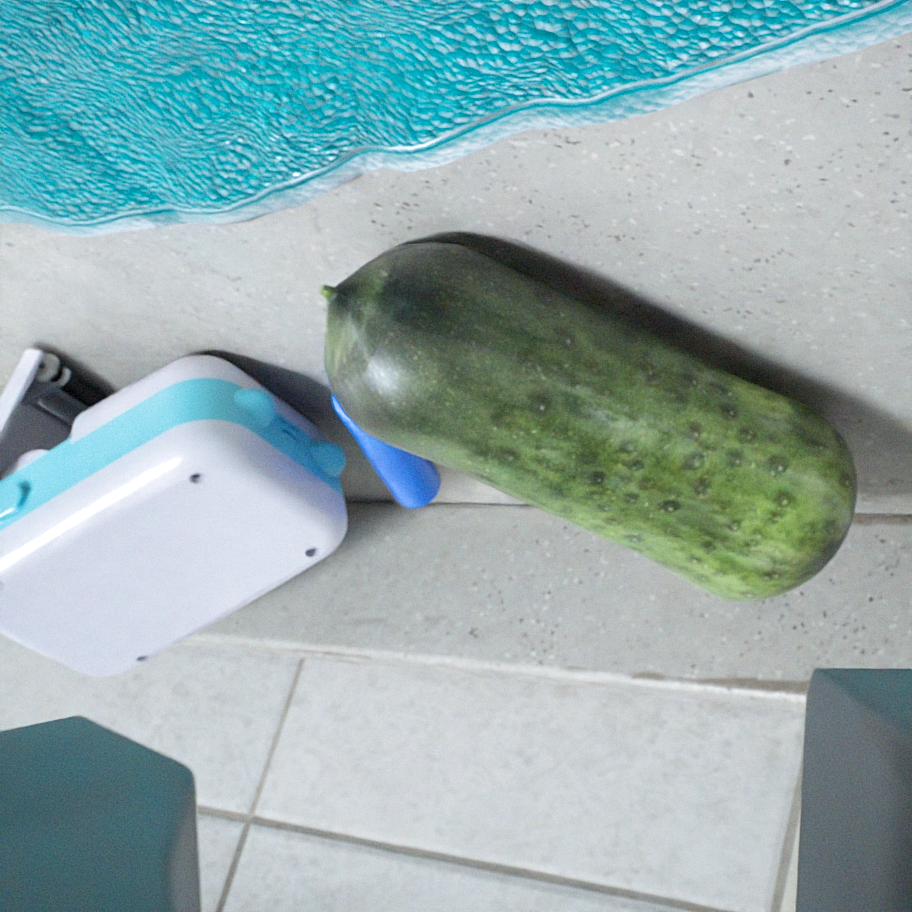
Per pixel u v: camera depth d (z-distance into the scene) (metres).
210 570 0.478
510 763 0.486
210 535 0.464
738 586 0.374
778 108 0.284
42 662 0.640
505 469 0.354
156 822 0.074
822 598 0.435
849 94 0.275
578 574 0.486
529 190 0.334
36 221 0.400
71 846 0.071
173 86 0.323
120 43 0.312
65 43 0.322
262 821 0.532
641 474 0.353
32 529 0.456
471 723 0.502
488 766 0.490
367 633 0.525
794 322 0.354
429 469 0.486
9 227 0.427
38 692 0.632
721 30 0.259
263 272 0.408
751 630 0.442
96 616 0.486
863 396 0.378
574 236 0.346
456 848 0.482
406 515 0.541
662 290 0.358
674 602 0.461
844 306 0.341
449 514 0.530
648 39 0.266
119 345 0.485
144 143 0.351
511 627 0.491
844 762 0.105
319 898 0.502
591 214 0.336
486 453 0.350
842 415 0.390
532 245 0.355
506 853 0.471
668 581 0.466
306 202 0.353
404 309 0.340
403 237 0.369
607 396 0.347
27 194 0.387
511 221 0.348
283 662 0.562
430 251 0.350
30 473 0.470
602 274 0.359
